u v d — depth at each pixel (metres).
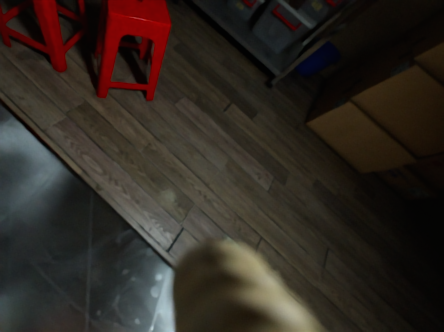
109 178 0.893
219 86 1.398
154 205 0.910
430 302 1.224
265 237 1.031
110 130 0.990
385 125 1.261
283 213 1.132
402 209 1.516
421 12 1.379
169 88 1.235
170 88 1.237
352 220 1.291
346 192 1.384
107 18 0.703
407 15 1.424
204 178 1.055
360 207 1.368
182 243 0.883
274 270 0.973
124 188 0.897
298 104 1.632
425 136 1.176
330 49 1.760
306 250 1.082
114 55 0.830
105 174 0.894
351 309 1.025
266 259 0.983
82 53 1.125
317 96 1.784
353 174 1.493
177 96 1.229
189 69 1.367
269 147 1.314
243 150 1.227
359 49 1.688
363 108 1.275
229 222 0.999
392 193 1.558
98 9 1.313
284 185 1.223
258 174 1.187
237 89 1.450
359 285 1.102
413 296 1.199
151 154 1.010
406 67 1.062
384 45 1.565
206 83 1.366
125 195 0.886
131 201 0.884
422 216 1.565
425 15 1.377
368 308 1.061
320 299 0.991
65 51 0.982
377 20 1.526
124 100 1.089
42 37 1.081
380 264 1.218
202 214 0.969
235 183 1.107
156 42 0.812
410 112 1.149
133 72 1.191
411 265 1.301
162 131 1.088
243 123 1.325
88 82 1.060
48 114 0.920
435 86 1.027
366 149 1.380
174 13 1.579
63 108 0.956
